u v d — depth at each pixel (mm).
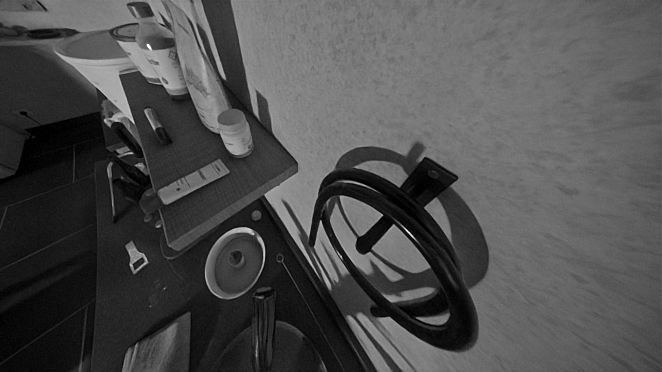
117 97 699
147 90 515
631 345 114
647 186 85
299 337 619
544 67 86
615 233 96
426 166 143
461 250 157
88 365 1220
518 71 91
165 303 679
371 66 145
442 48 107
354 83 165
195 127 419
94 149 2274
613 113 81
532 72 89
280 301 675
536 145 98
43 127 2377
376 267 287
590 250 104
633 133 81
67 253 1580
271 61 266
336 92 188
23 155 2224
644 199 87
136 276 730
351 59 157
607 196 92
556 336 137
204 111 372
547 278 123
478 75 101
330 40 166
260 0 224
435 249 116
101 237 822
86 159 2179
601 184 91
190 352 609
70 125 2484
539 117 93
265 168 345
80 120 2504
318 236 460
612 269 103
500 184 116
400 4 114
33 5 1894
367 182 152
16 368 1246
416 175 153
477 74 101
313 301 675
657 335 105
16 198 1897
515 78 93
